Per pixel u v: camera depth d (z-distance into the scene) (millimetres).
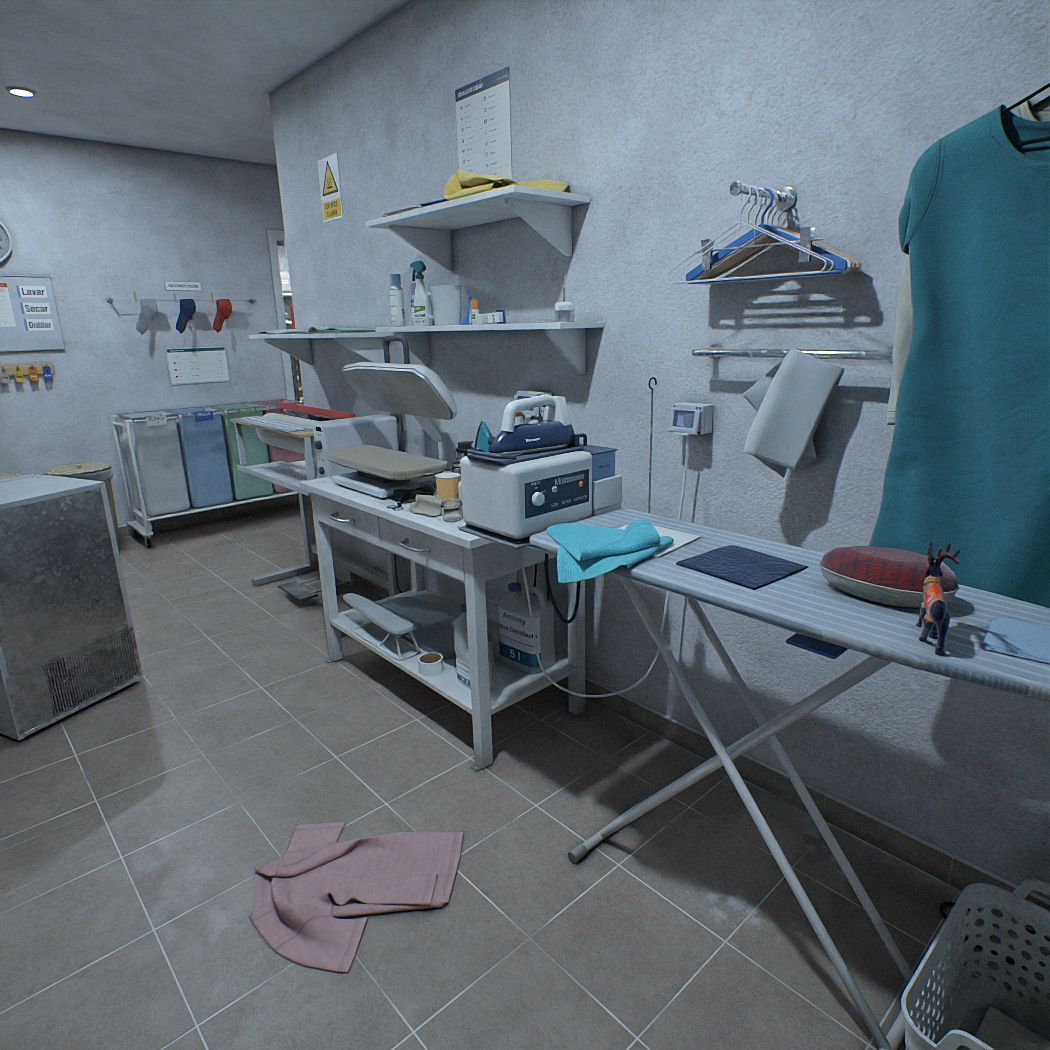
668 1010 1423
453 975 1511
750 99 1701
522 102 2259
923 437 1366
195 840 1933
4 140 4028
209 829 1975
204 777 2206
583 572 1483
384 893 1714
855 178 1560
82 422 4554
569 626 2425
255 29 2781
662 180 1930
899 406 1381
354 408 3531
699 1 1747
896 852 1804
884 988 1458
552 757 2264
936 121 1424
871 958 1527
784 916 1640
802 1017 1402
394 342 3125
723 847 1859
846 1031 1372
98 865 1851
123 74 3226
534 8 2144
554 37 2109
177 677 2853
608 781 2139
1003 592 1316
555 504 1736
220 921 1665
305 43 2929
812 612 1192
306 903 1655
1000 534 1302
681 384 2020
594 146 2080
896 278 1539
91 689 2623
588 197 2124
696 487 2054
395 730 2438
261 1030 1403
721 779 2135
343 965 1536
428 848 1875
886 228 1533
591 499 1832
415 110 2679
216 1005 1457
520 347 2505
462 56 2425
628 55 1930
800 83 1606
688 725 2268
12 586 2339
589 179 2119
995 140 1181
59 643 2499
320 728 2462
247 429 4895
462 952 1566
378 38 2761
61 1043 1387
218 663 2965
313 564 4071
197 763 2279
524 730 2419
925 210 1283
